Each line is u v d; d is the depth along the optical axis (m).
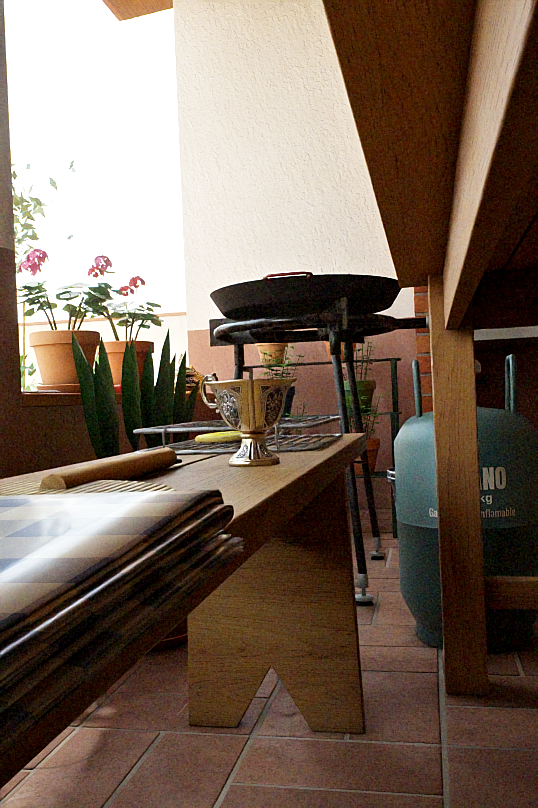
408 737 1.142
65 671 0.165
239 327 1.983
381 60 0.458
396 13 0.402
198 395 2.867
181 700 1.321
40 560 0.206
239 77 3.515
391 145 0.616
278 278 1.914
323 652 1.168
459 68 0.474
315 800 0.975
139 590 0.222
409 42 0.436
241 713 1.196
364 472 2.351
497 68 0.301
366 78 0.483
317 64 3.441
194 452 0.950
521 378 3.279
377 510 3.381
